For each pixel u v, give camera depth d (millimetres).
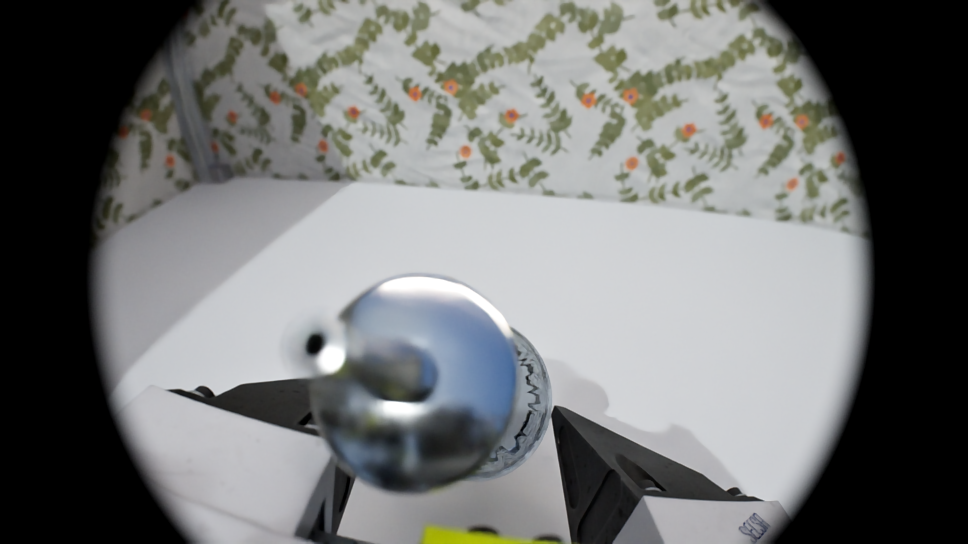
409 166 501
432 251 363
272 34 424
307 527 53
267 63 448
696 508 67
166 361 233
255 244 376
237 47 439
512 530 156
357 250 364
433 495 169
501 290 309
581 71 392
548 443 193
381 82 440
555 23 368
